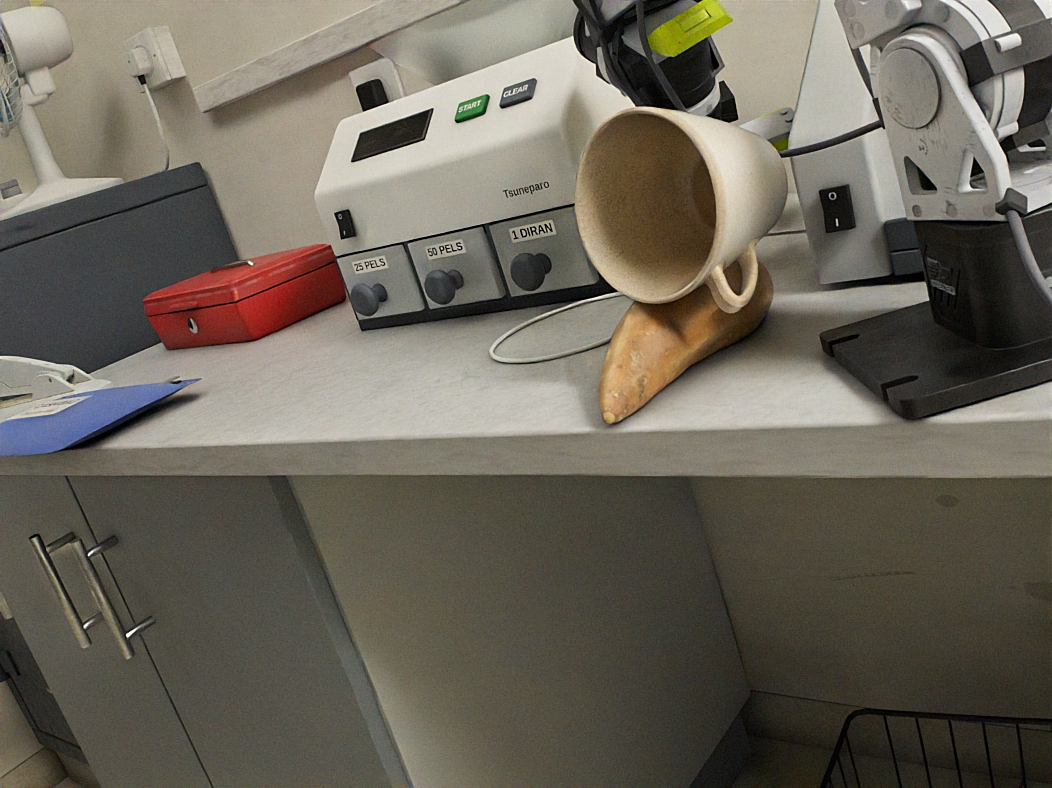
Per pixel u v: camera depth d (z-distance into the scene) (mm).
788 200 1014
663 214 607
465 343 849
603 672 1121
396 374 818
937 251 475
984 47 411
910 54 436
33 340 1403
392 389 773
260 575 867
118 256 1508
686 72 666
